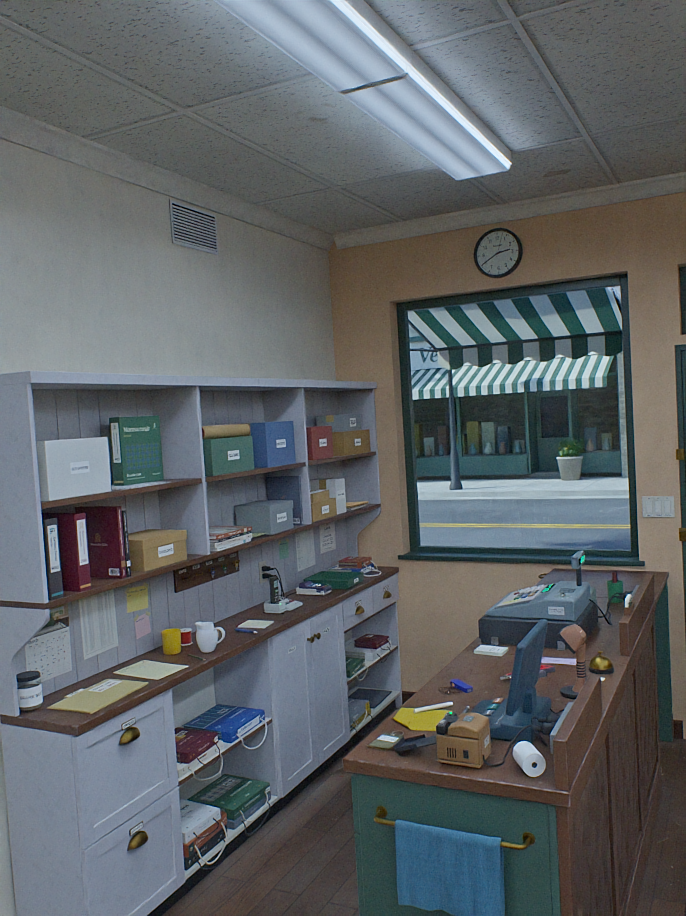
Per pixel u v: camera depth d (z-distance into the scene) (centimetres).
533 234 453.3
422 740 221.1
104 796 273.8
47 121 295.3
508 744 222.4
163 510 352.3
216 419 393.4
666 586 430.7
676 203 419.5
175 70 259.5
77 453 280.4
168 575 357.6
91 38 235.2
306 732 397.5
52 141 304.0
